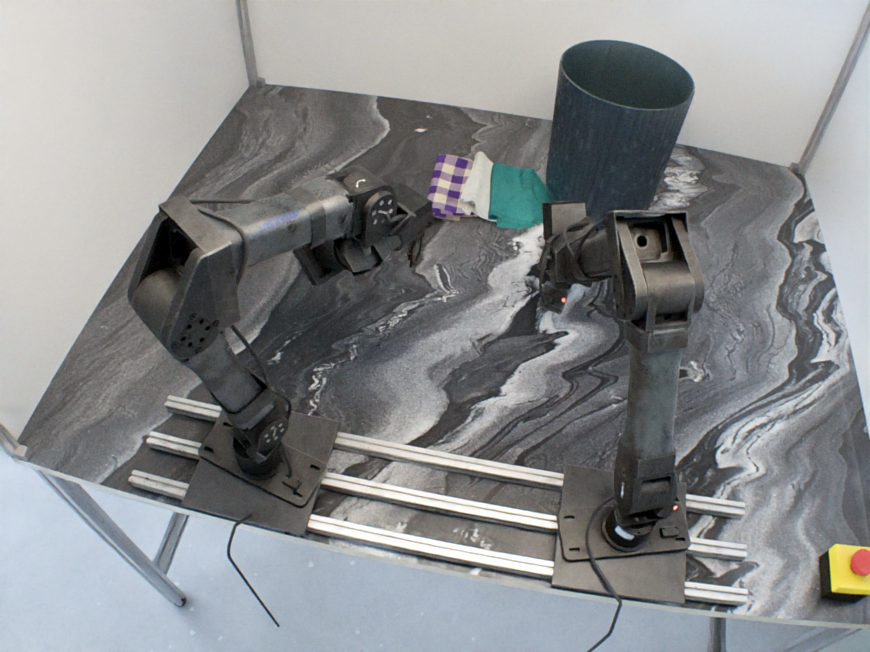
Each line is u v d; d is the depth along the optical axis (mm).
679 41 1338
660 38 1344
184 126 1352
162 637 1585
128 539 1309
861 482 982
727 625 1653
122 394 1042
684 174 1462
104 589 1651
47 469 952
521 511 926
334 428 993
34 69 859
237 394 767
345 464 985
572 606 1691
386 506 946
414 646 1615
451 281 1224
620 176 1186
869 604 850
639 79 1265
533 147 1494
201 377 709
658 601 844
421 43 1474
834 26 1213
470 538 920
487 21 1400
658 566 871
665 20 1309
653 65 1227
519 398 1070
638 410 762
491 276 1235
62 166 982
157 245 635
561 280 1010
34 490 1815
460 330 1153
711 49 1334
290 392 1061
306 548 1769
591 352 1133
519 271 1246
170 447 965
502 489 969
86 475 947
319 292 1196
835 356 1147
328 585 1707
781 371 1121
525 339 1146
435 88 1562
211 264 592
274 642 1602
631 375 769
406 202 828
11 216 884
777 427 1047
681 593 846
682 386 1095
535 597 1706
